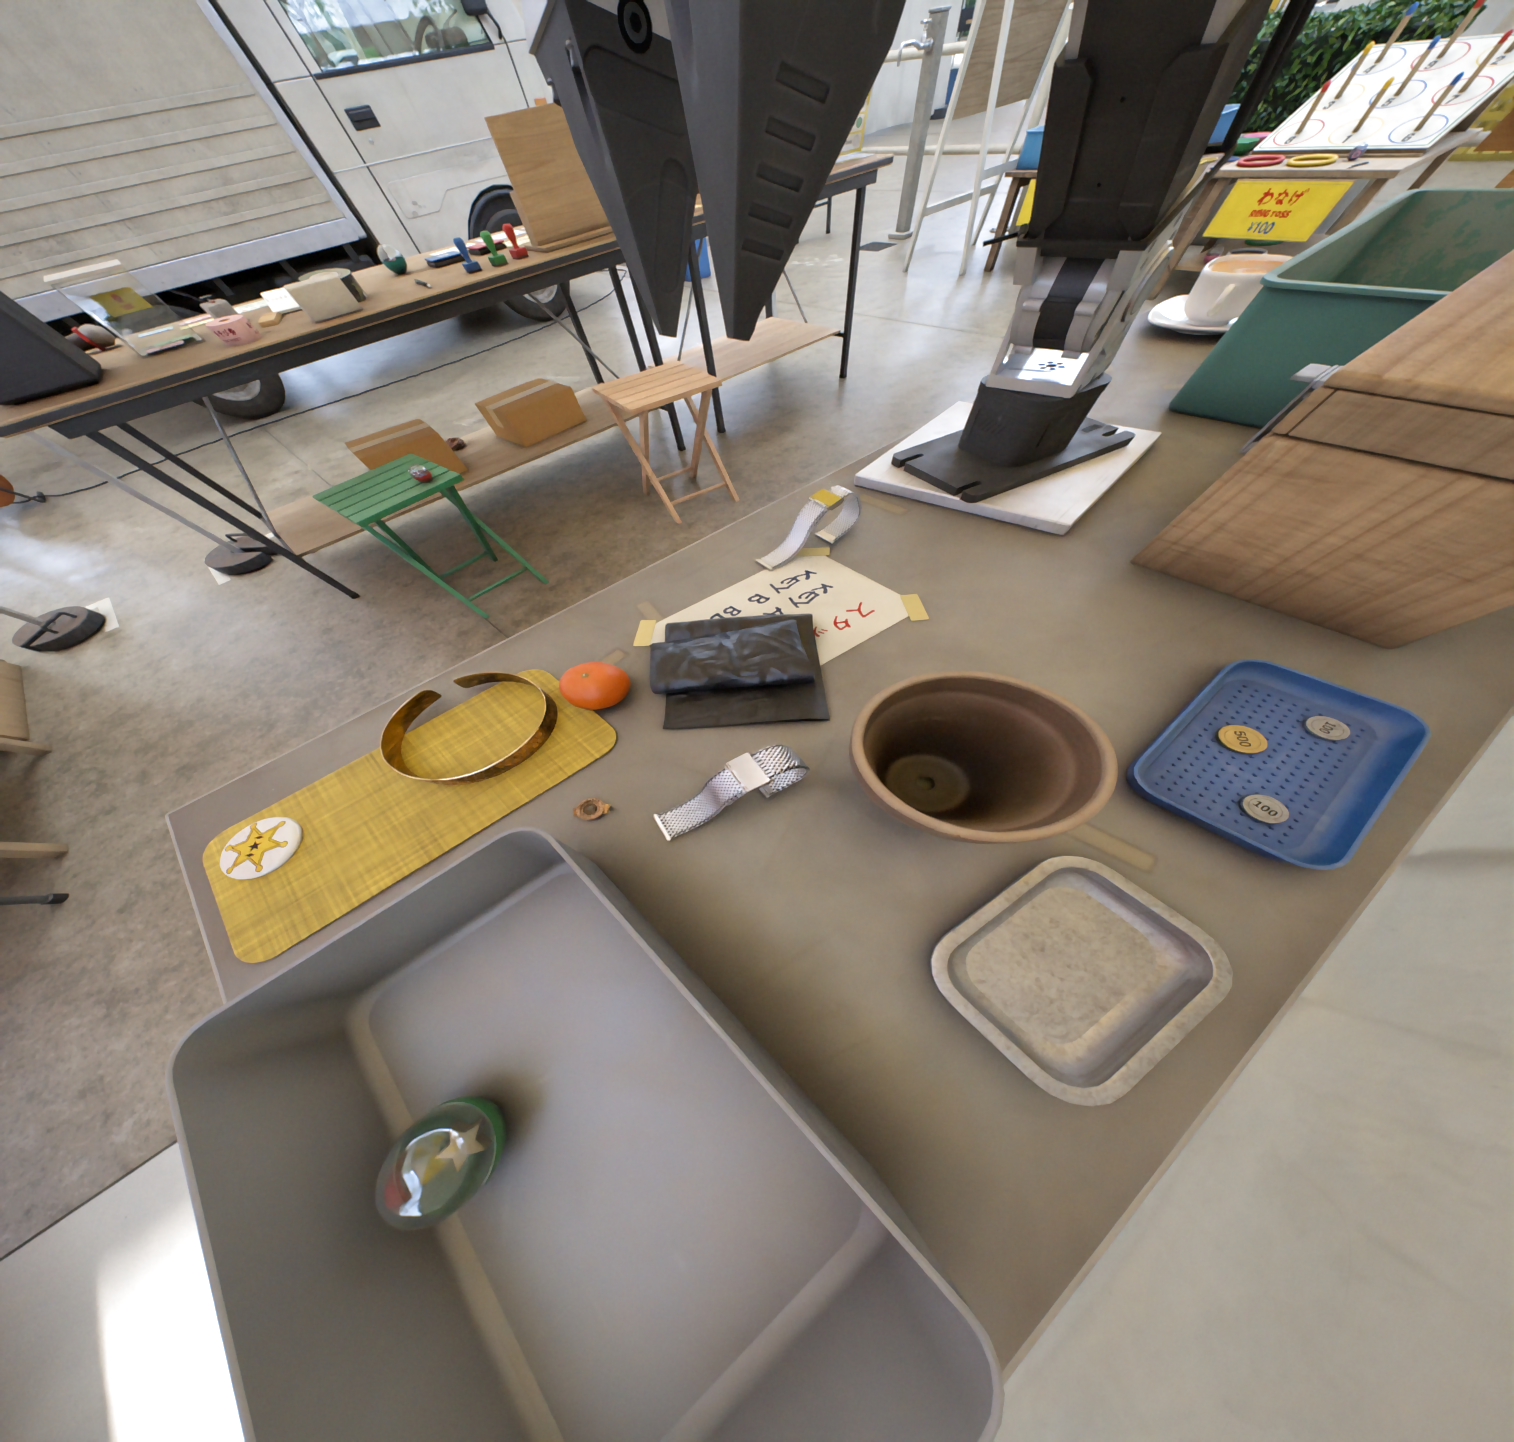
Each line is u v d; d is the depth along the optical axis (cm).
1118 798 26.7
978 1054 21.0
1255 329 40.1
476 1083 22.1
